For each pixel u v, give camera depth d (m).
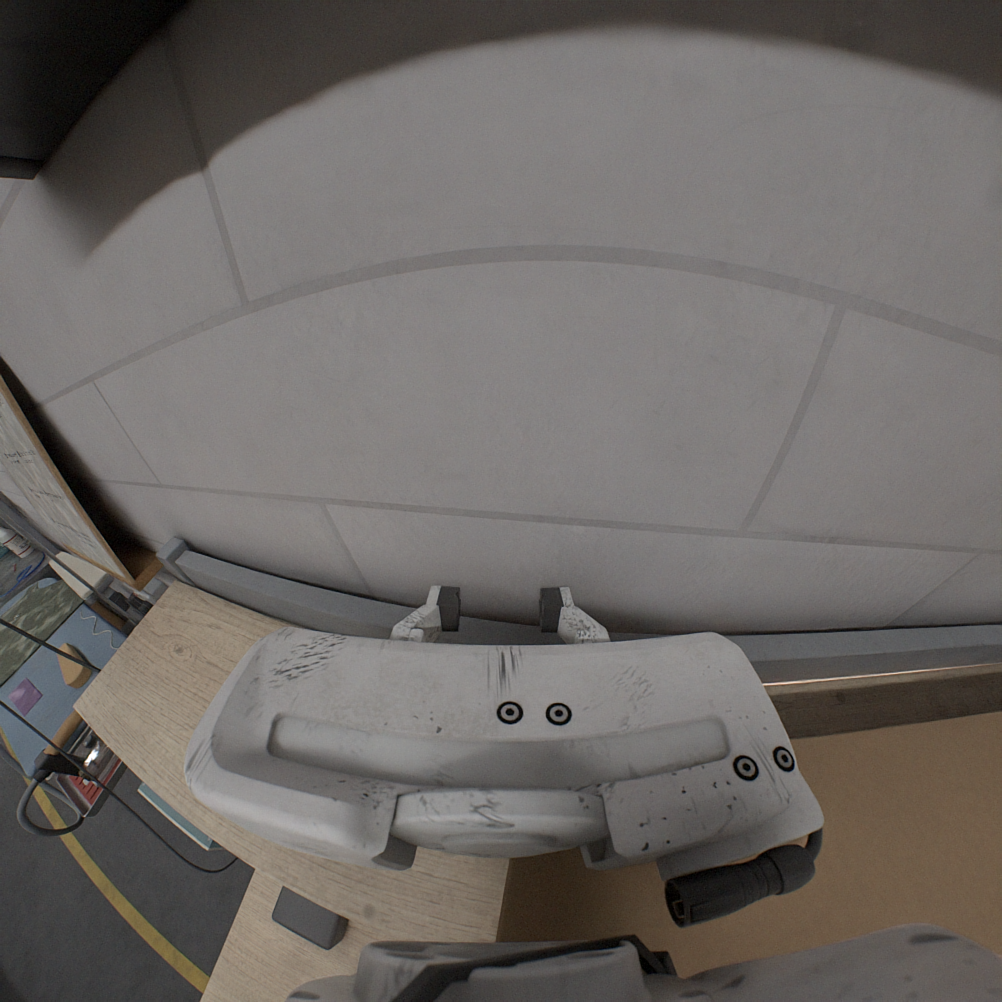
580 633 0.127
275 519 0.192
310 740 0.073
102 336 0.109
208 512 0.211
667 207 0.062
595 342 0.094
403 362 0.109
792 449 0.100
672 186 0.057
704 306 0.078
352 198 0.070
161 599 0.238
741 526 0.132
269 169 0.062
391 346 0.105
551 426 0.117
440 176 0.065
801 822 0.051
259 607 0.243
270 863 0.101
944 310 0.050
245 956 0.196
